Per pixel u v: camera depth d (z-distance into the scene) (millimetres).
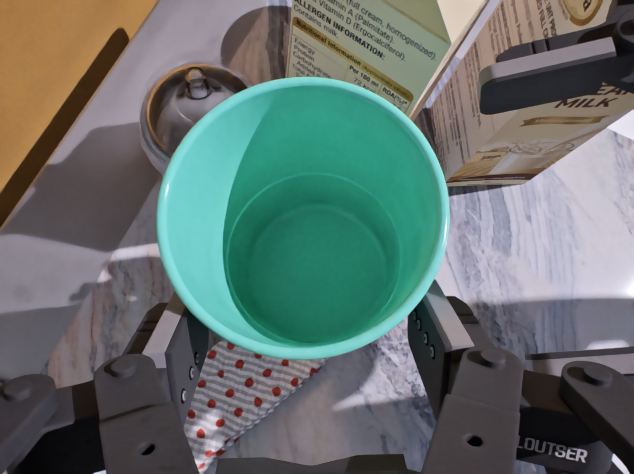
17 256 357
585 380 97
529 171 381
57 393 104
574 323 384
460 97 357
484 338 120
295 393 351
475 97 334
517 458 103
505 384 96
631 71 158
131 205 374
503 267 389
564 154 352
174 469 72
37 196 369
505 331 377
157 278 361
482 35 321
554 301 386
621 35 146
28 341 343
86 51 559
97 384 98
